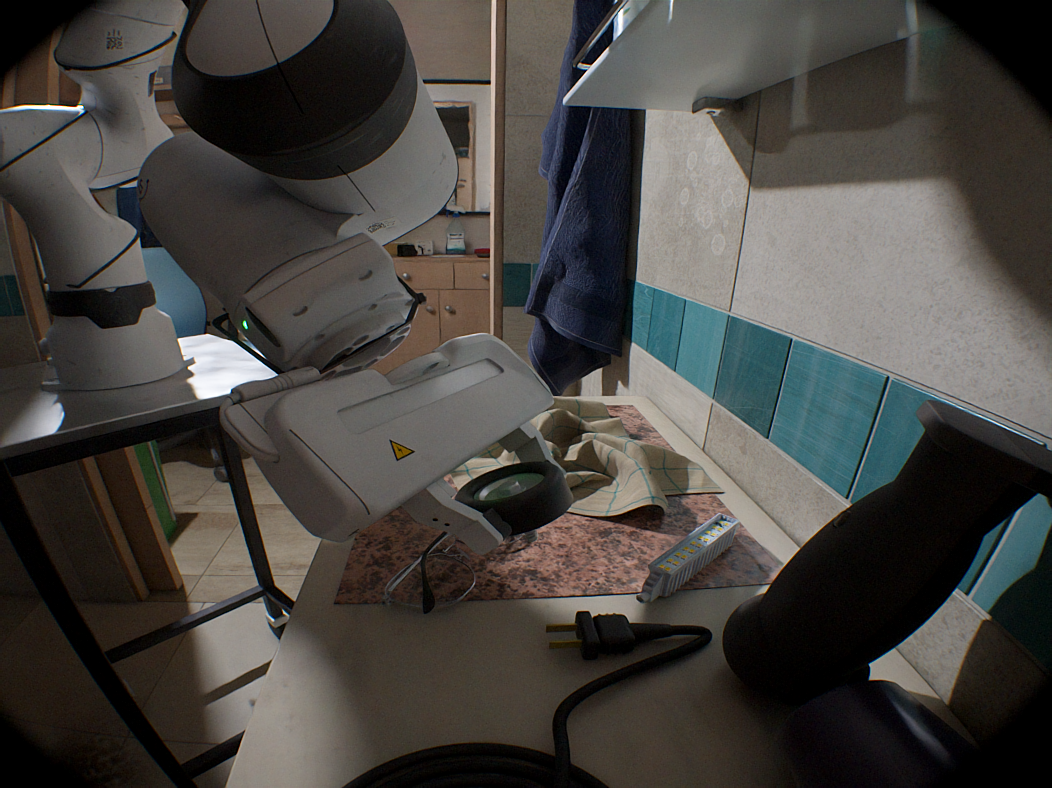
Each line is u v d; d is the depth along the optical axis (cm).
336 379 24.9
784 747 18.6
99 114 52.7
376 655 26.8
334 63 18.4
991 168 20.7
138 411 54.0
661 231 62.4
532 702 24.1
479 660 26.7
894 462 28.0
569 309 77.1
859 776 14.8
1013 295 20.5
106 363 60.6
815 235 34.3
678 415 58.9
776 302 39.4
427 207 31.3
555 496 27.4
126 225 59.0
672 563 31.9
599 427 54.8
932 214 24.5
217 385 63.0
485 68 231.8
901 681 24.3
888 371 28.6
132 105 51.7
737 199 44.3
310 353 27.6
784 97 35.9
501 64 86.0
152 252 196.8
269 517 173.9
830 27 23.6
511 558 35.1
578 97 43.7
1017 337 20.5
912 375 26.7
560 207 73.8
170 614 127.1
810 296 35.3
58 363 59.6
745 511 41.2
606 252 73.5
